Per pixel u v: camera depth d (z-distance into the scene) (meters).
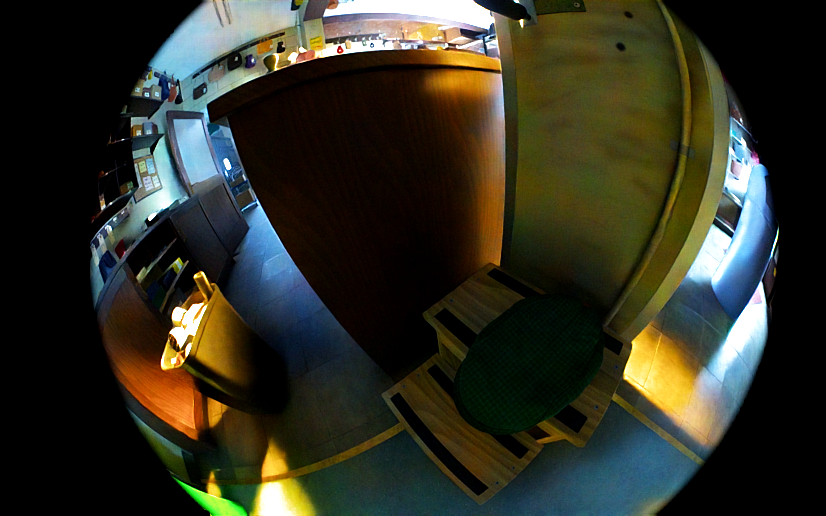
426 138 0.374
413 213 0.443
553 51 0.184
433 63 0.279
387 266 0.468
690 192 0.125
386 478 0.390
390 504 0.308
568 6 0.099
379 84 0.270
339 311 0.442
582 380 0.197
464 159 0.453
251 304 1.102
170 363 0.242
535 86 0.251
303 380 0.688
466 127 0.412
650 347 0.523
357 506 0.288
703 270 0.644
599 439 0.353
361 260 0.419
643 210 0.207
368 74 0.251
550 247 0.404
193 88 0.799
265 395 0.521
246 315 1.020
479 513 0.264
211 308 0.430
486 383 0.249
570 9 0.102
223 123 0.169
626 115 0.162
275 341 0.856
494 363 0.266
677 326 0.517
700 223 0.121
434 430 0.370
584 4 0.079
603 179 0.246
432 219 0.483
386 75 0.267
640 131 0.157
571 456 0.347
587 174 0.266
